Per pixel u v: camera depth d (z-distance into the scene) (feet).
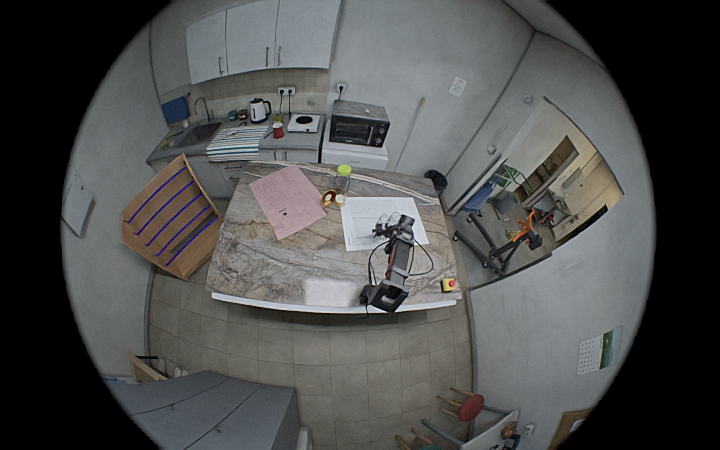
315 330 4.799
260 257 2.877
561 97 1.668
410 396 4.077
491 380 3.646
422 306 3.002
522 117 3.379
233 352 3.831
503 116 4.147
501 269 6.504
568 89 1.275
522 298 3.648
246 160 4.489
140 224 2.589
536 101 2.621
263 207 3.343
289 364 4.112
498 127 4.503
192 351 3.323
